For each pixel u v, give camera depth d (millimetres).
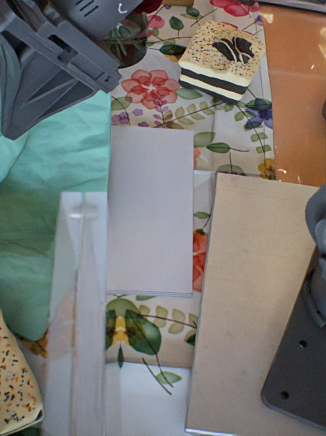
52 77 337
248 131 498
